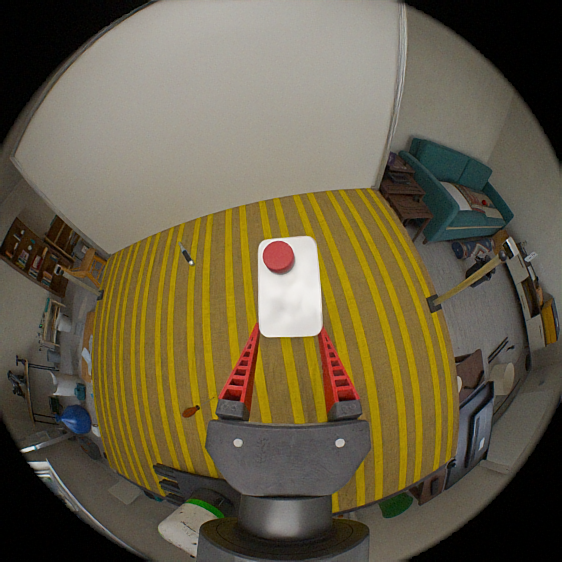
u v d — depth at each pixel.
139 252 0.752
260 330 0.184
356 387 0.420
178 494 0.236
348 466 0.057
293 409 0.418
